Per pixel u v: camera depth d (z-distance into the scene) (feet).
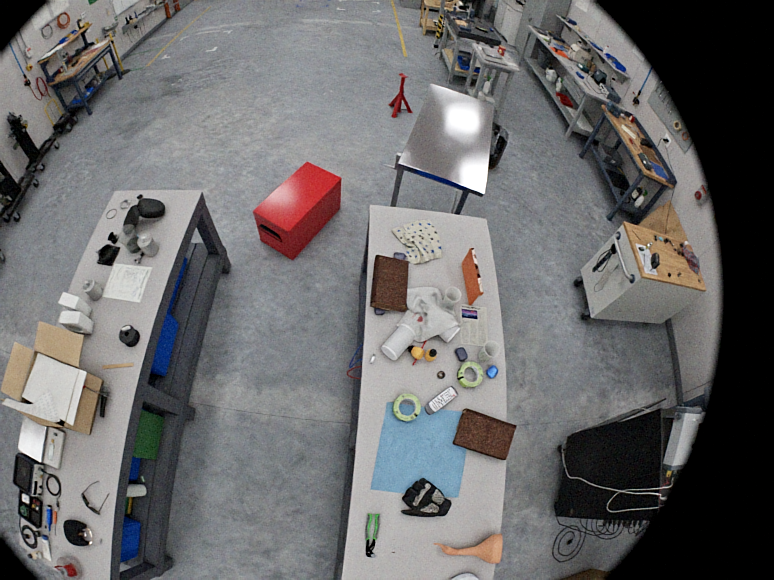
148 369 5.476
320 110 12.427
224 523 6.501
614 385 7.494
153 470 6.160
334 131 11.799
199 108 12.890
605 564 5.056
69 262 9.628
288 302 8.875
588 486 5.019
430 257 6.002
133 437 4.947
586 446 5.664
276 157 11.217
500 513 4.079
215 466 7.105
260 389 7.918
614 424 4.944
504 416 4.764
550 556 5.600
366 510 4.261
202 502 6.707
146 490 5.948
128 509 5.599
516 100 13.422
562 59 10.938
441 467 4.488
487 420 4.592
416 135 7.405
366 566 3.863
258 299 8.924
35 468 4.038
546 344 8.189
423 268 5.927
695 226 6.525
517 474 6.761
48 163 12.249
